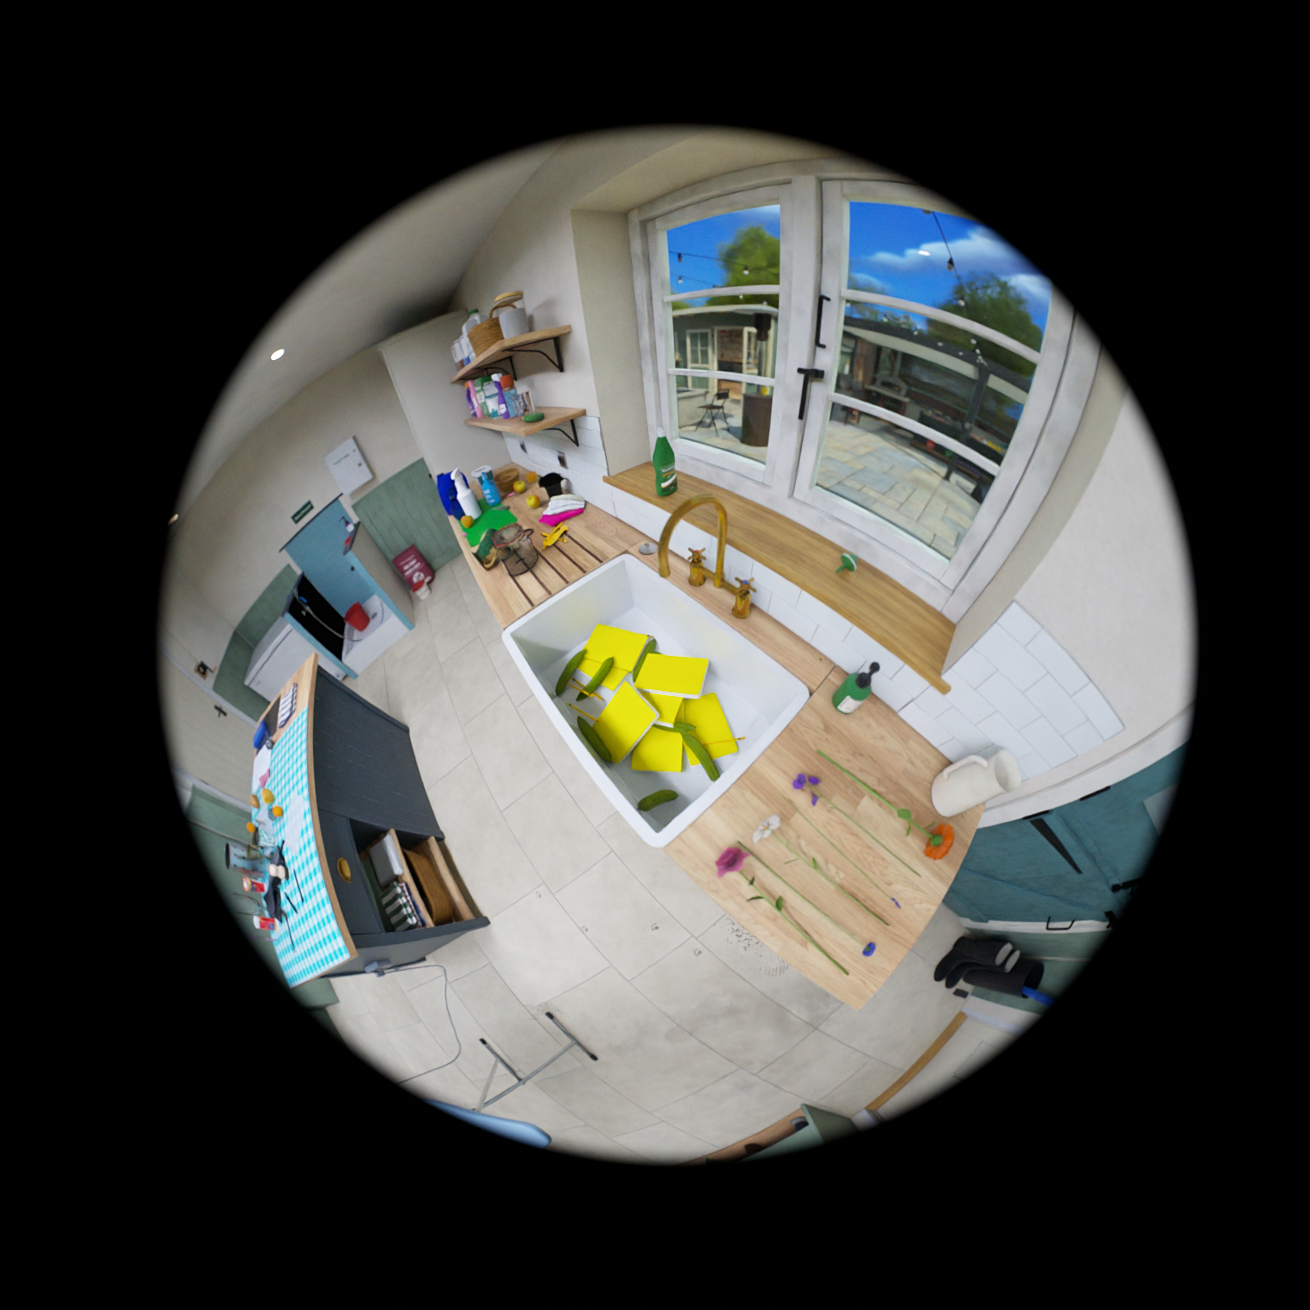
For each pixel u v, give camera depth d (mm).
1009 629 321
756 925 417
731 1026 666
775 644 791
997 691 382
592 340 627
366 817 758
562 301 537
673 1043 614
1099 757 183
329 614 1744
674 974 866
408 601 2306
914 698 578
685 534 915
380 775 1043
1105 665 166
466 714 1681
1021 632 302
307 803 475
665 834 548
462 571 2575
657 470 834
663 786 835
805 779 552
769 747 634
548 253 387
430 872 949
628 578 1117
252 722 879
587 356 670
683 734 846
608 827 1310
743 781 595
